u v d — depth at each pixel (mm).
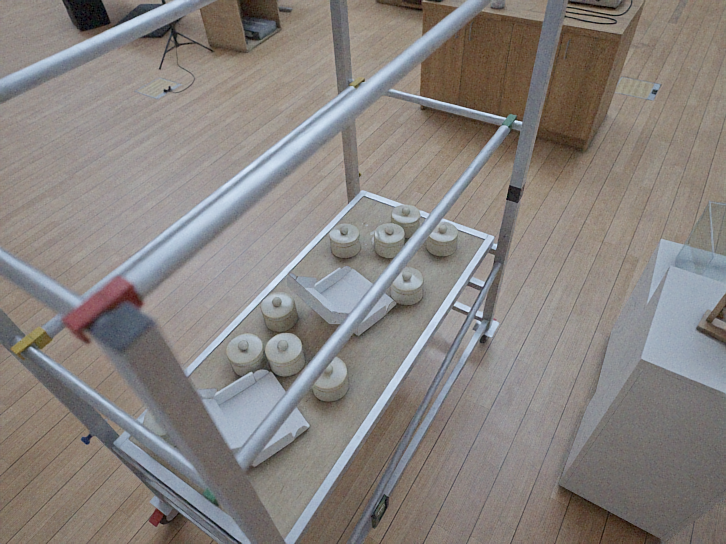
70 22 5292
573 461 1661
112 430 1373
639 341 1347
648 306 1476
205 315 2479
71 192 3235
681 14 4609
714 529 1716
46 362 979
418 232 1169
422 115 3649
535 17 2857
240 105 3891
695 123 3392
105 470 1971
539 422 2010
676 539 1702
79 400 1236
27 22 5359
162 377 464
